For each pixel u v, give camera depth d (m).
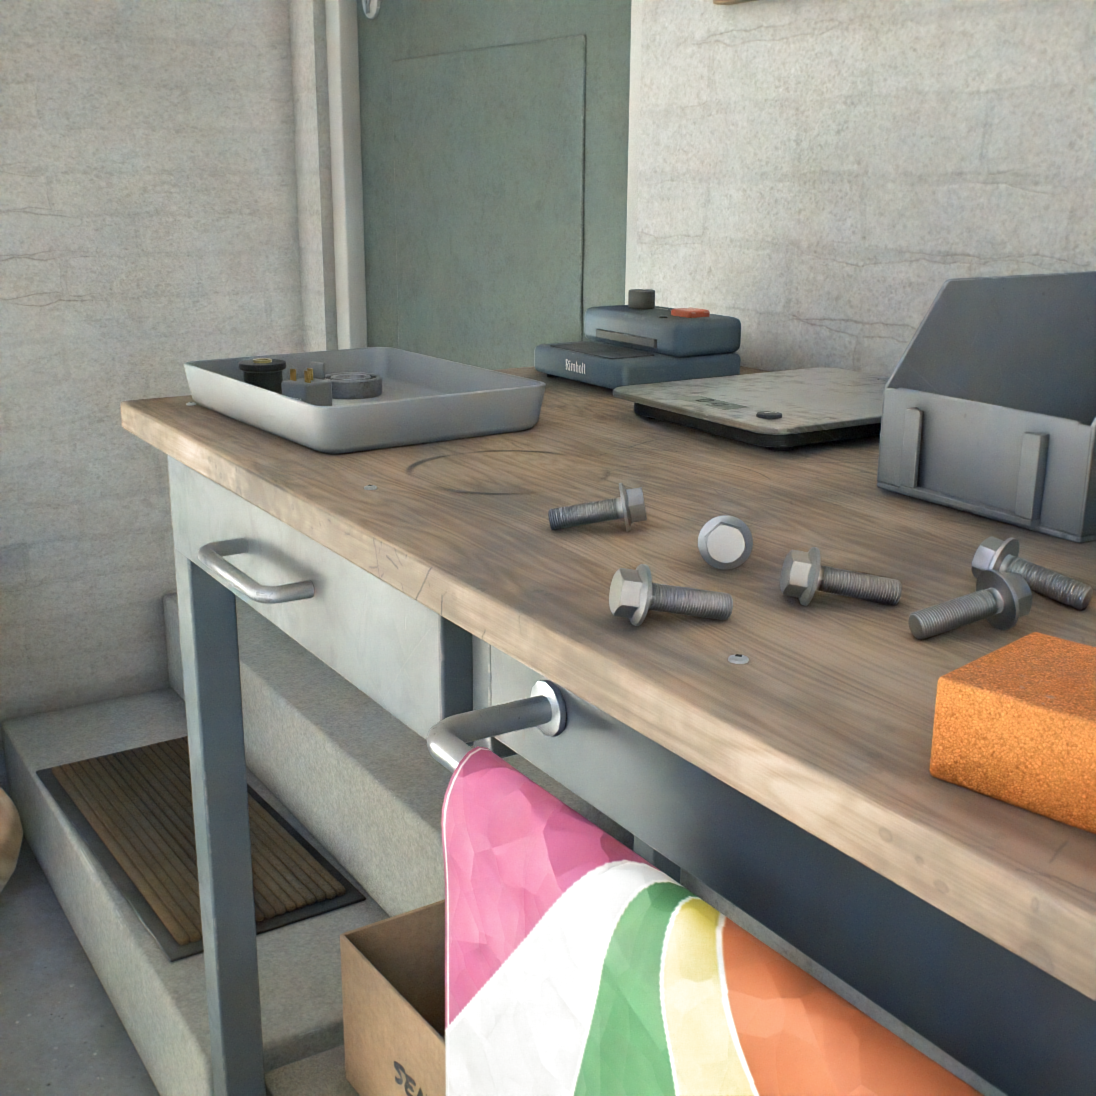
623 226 1.577
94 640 2.264
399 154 2.026
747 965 0.426
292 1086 1.306
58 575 2.206
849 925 0.488
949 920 0.445
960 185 1.094
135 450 2.224
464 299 1.919
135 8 2.062
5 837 0.890
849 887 0.485
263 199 2.238
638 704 0.522
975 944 0.437
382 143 2.078
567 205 1.663
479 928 0.566
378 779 1.614
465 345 1.936
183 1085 1.455
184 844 1.779
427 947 1.334
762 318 1.320
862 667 0.530
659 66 1.400
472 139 1.836
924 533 0.726
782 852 0.515
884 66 1.144
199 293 2.218
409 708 0.751
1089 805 0.396
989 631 0.572
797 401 1.002
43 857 2.033
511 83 1.732
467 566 0.661
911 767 0.442
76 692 2.269
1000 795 0.417
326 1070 1.329
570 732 0.638
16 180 2.030
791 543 0.705
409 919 1.313
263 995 1.479
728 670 0.526
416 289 2.042
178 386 2.237
